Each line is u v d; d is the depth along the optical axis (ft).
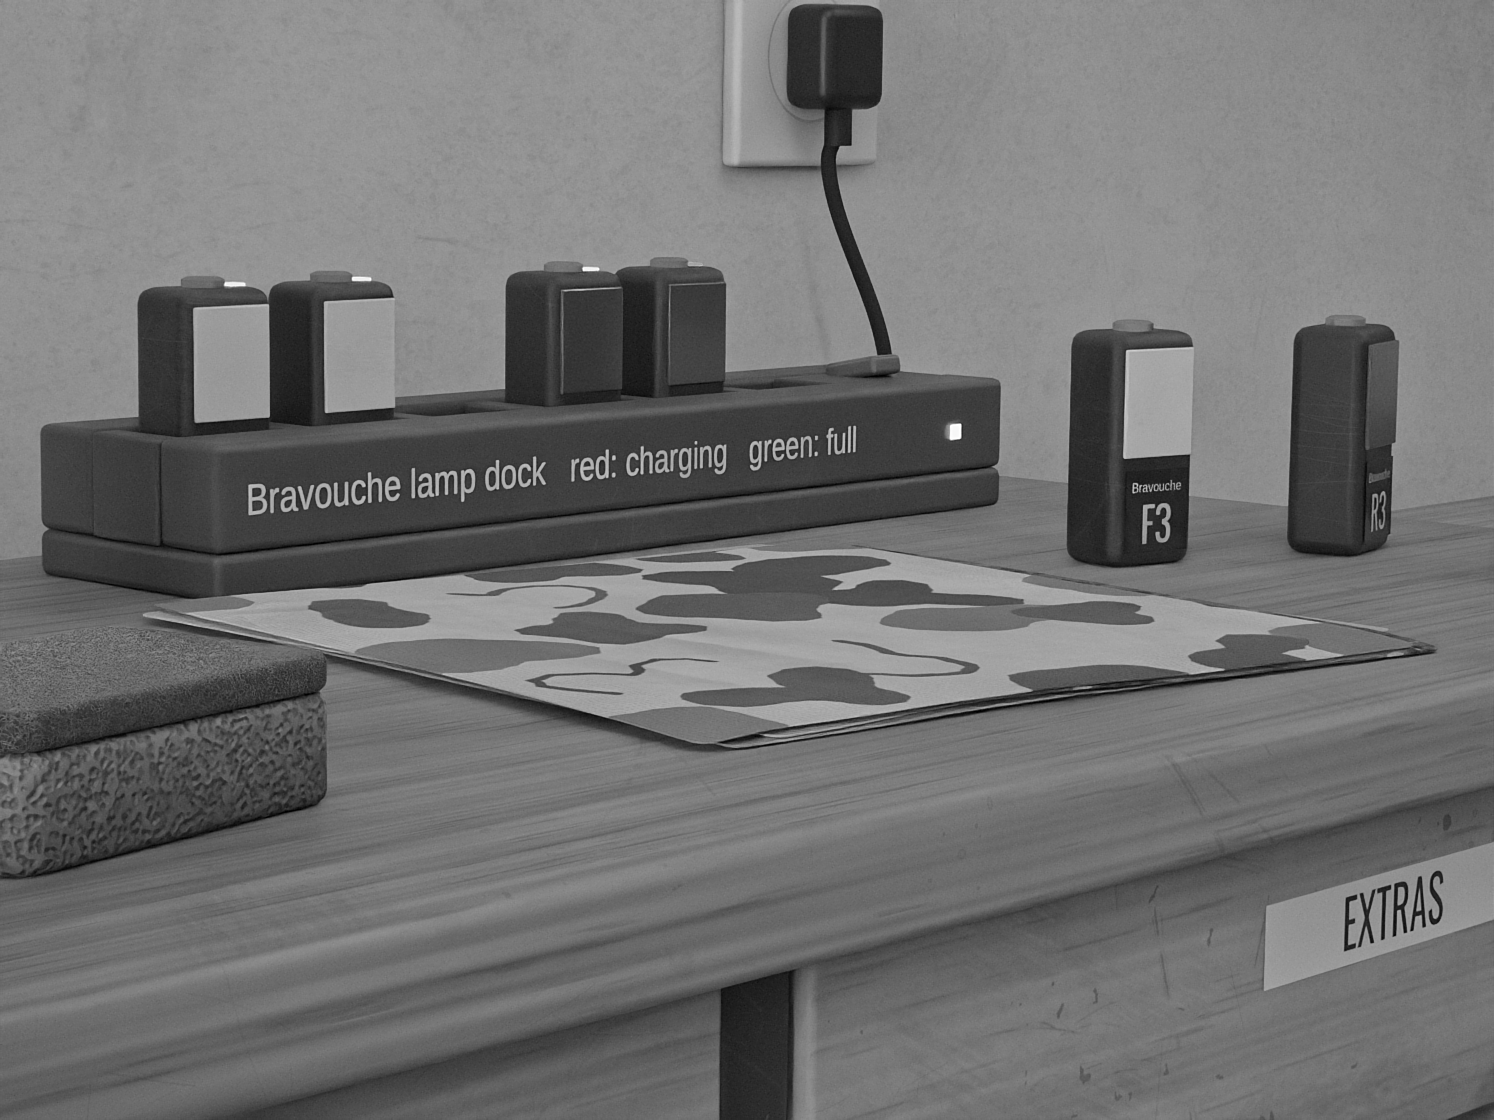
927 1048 2.633
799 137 4.519
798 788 2.511
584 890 2.227
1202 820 2.716
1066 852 2.592
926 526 3.998
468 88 4.134
